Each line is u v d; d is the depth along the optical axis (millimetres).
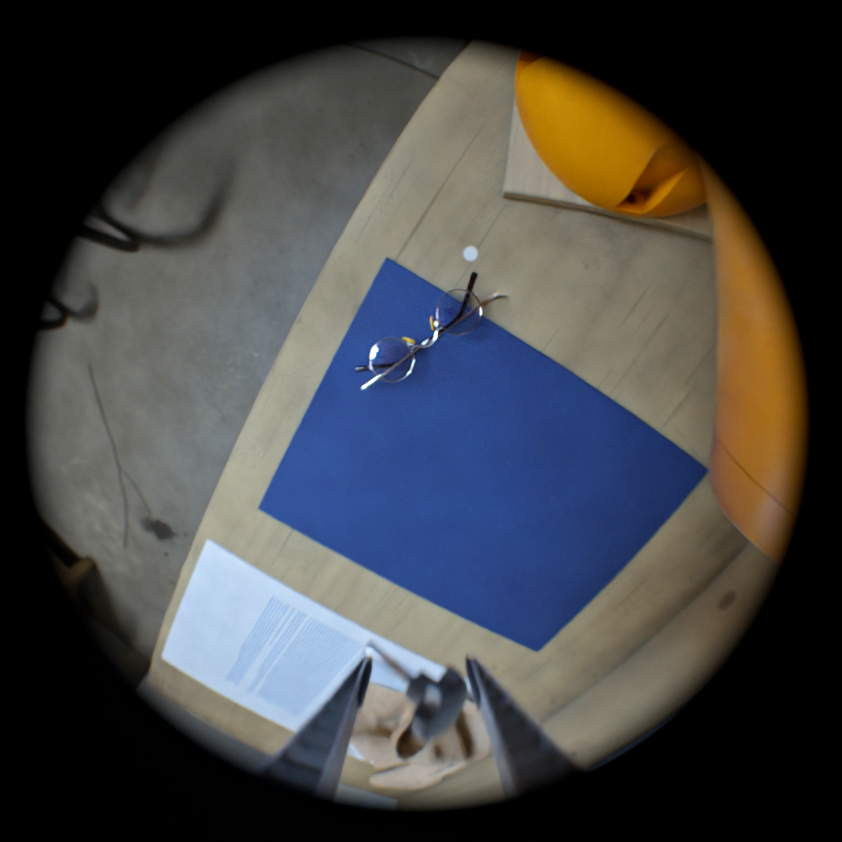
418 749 369
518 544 347
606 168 203
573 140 200
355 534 358
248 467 349
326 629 404
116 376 1280
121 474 1411
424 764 344
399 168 263
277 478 346
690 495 322
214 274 1143
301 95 957
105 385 1296
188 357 1235
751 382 102
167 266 1144
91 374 1287
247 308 1169
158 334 1218
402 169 263
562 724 402
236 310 1173
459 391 308
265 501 355
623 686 366
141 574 1575
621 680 374
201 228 1100
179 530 1465
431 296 287
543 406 306
